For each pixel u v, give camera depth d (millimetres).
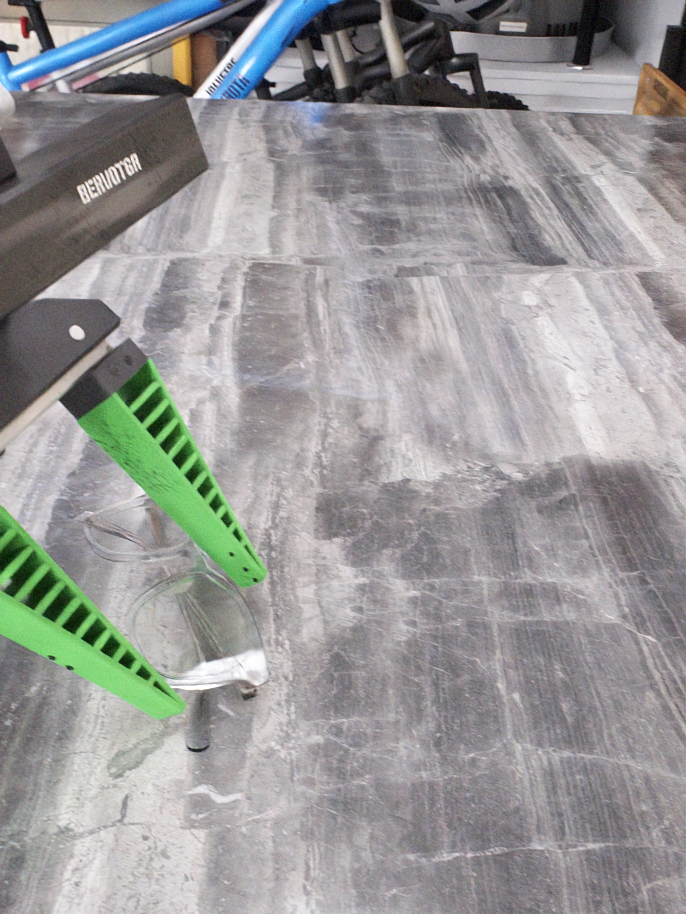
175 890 288
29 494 449
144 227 744
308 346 588
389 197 830
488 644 380
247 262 695
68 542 421
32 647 314
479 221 790
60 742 331
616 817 316
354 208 802
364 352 585
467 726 345
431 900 289
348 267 696
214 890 288
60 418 506
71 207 246
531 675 368
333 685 359
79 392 356
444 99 1656
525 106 2224
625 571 422
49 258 238
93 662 314
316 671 364
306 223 767
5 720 338
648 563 428
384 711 349
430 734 341
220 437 498
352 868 296
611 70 2410
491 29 2445
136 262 685
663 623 395
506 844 306
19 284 229
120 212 264
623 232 783
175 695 329
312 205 804
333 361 574
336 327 612
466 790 322
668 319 646
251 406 526
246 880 291
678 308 661
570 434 516
